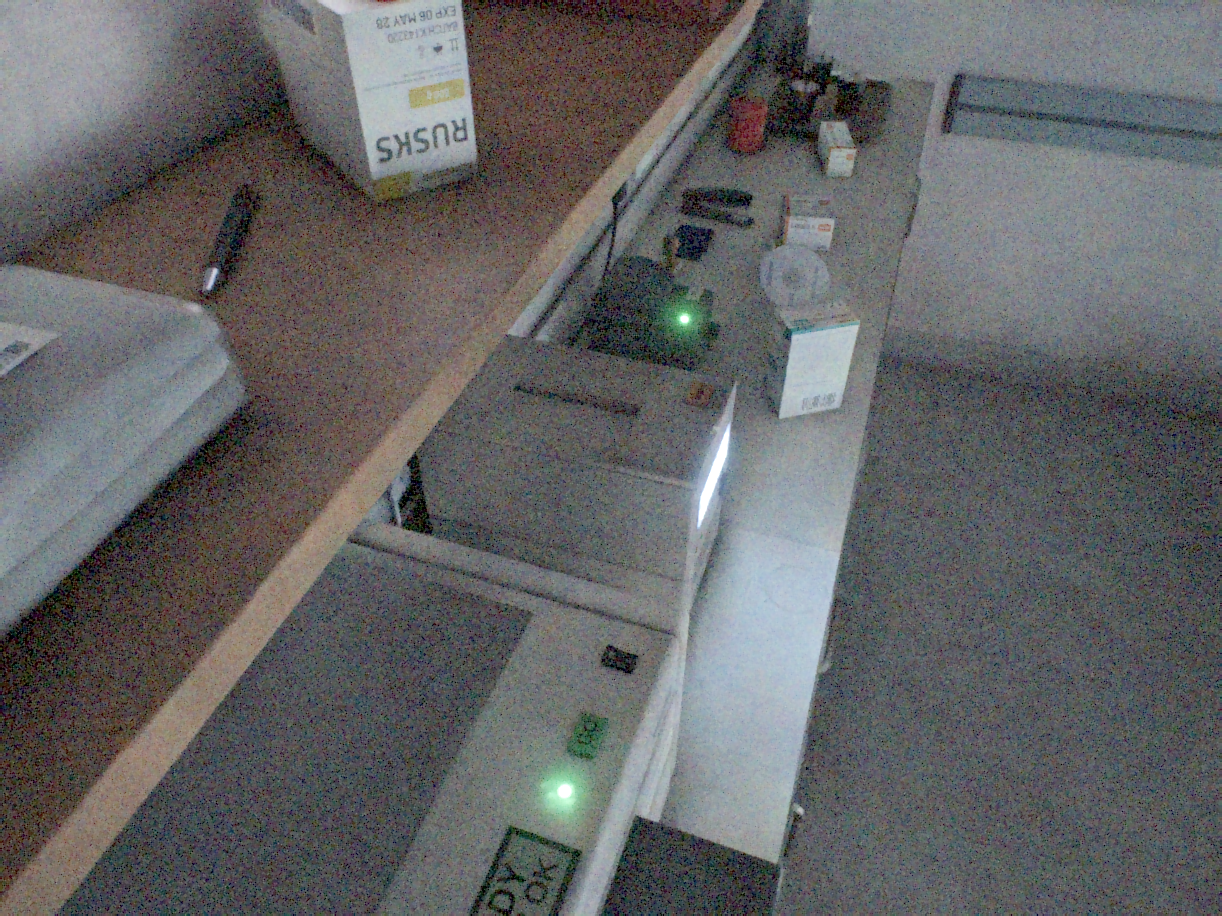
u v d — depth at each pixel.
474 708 0.617
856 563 2.236
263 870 0.533
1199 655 2.029
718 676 0.931
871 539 2.298
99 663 0.292
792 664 0.943
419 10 0.497
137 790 0.277
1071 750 1.848
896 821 1.732
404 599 0.690
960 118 2.365
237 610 0.309
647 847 0.632
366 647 0.656
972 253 2.609
